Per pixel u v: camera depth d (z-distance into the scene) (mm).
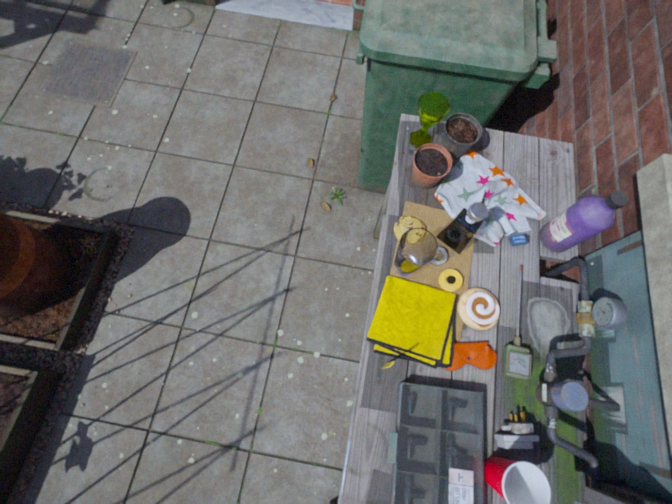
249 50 2303
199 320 1730
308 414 1609
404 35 1068
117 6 2388
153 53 2268
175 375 1646
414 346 883
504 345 901
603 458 782
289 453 1555
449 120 1029
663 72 849
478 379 872
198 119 2115
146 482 1501
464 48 1064
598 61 1101
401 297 920
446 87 1186
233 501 1489
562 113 1248
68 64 2209
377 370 872
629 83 947
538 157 1100
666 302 678
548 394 750
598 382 833
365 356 883
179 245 1853
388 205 1021
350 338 1726
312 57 2302
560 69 1319
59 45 2261
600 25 1128
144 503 1477
